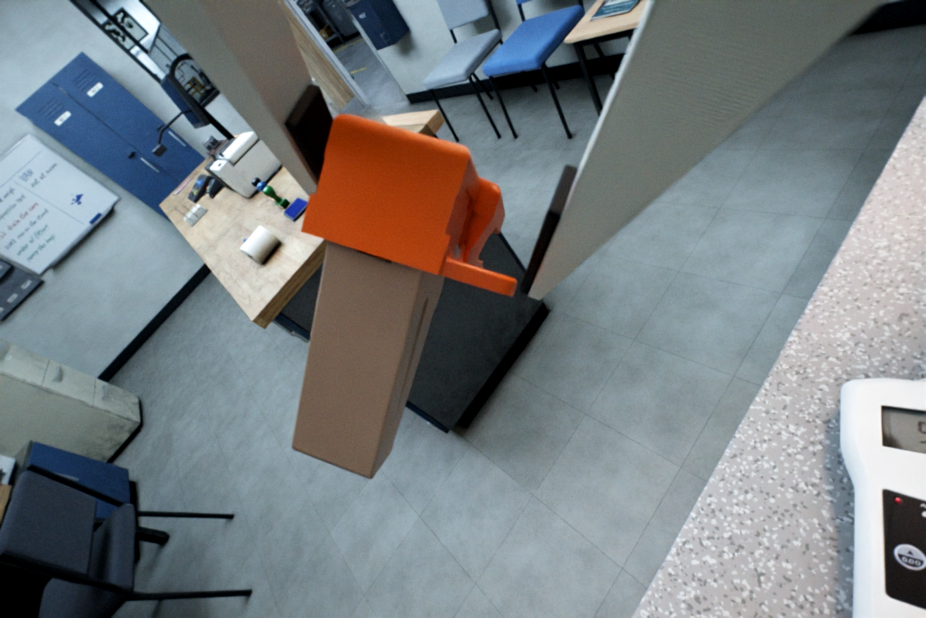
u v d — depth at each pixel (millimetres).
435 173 60
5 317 3609
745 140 1636
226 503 2072
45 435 2762
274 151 69
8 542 1197
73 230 3710
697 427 1155
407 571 1366
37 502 1369
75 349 3968
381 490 1609
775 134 1576
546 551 1179
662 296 1441
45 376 2795
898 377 286
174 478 2468
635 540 1082
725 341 1245
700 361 1251
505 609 1151
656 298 1449
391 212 62
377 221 62
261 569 1705
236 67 51
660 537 1058
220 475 2236
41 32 3275
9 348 2800
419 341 80
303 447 78
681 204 1624
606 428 1286
